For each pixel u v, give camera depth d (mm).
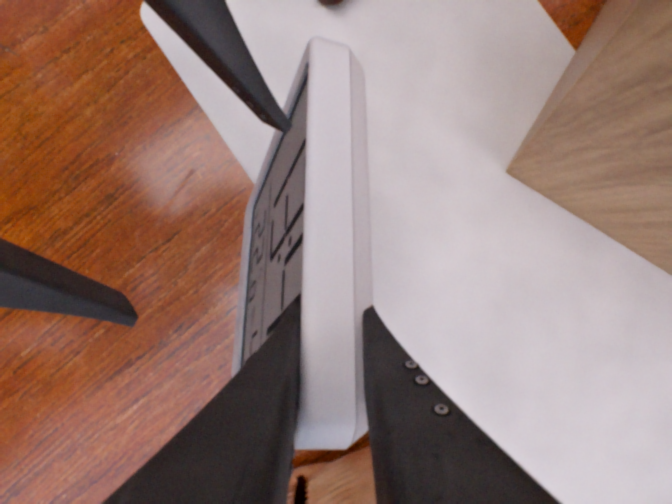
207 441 75
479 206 310
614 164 197
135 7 319
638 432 300
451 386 301
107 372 301
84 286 138
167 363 301
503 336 304
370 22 319
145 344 302
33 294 121
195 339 303
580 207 285
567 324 305
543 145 225
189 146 312
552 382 302
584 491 297
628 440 299
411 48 318
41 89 314
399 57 317
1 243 124
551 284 306
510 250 308
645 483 297
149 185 310
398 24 319
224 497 64
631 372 303
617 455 299
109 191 309
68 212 308
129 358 301
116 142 312
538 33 319
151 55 317
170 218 308
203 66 315
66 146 311
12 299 118
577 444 299
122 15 319
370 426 100
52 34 317
